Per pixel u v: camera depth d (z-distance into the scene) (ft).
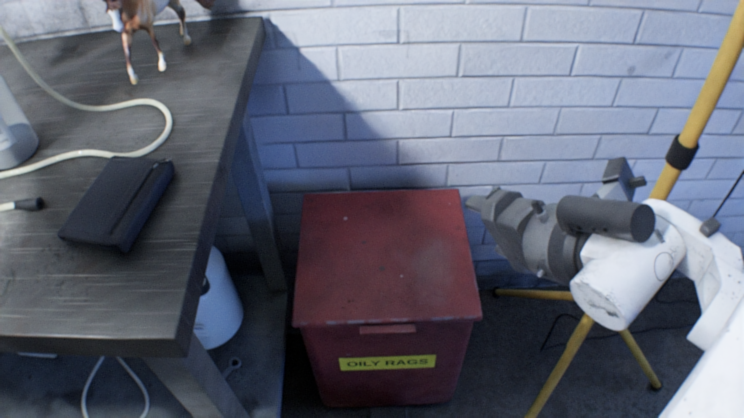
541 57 2.983
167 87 2.242
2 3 2.531
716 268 1.291
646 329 4.518
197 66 2.355
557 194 3.912
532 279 4.810
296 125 3.336
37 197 1.715
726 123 3.376
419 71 3.050
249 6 2.691
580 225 1.499
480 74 3.073
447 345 3.223
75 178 1.844
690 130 2.128
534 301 4.808
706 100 1.994
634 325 4.578
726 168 3.728
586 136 3.466
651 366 4.283
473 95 3.192
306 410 4.137
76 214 1.622
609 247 1.440
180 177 1.829
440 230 3.376
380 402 3.955
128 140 1.989
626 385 4.178
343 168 3.643
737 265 1.268
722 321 1.209
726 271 1.265
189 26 2.650
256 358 3.773
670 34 2.845
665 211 1.425
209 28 2.620
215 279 3.449
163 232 1.649
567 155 3.600
